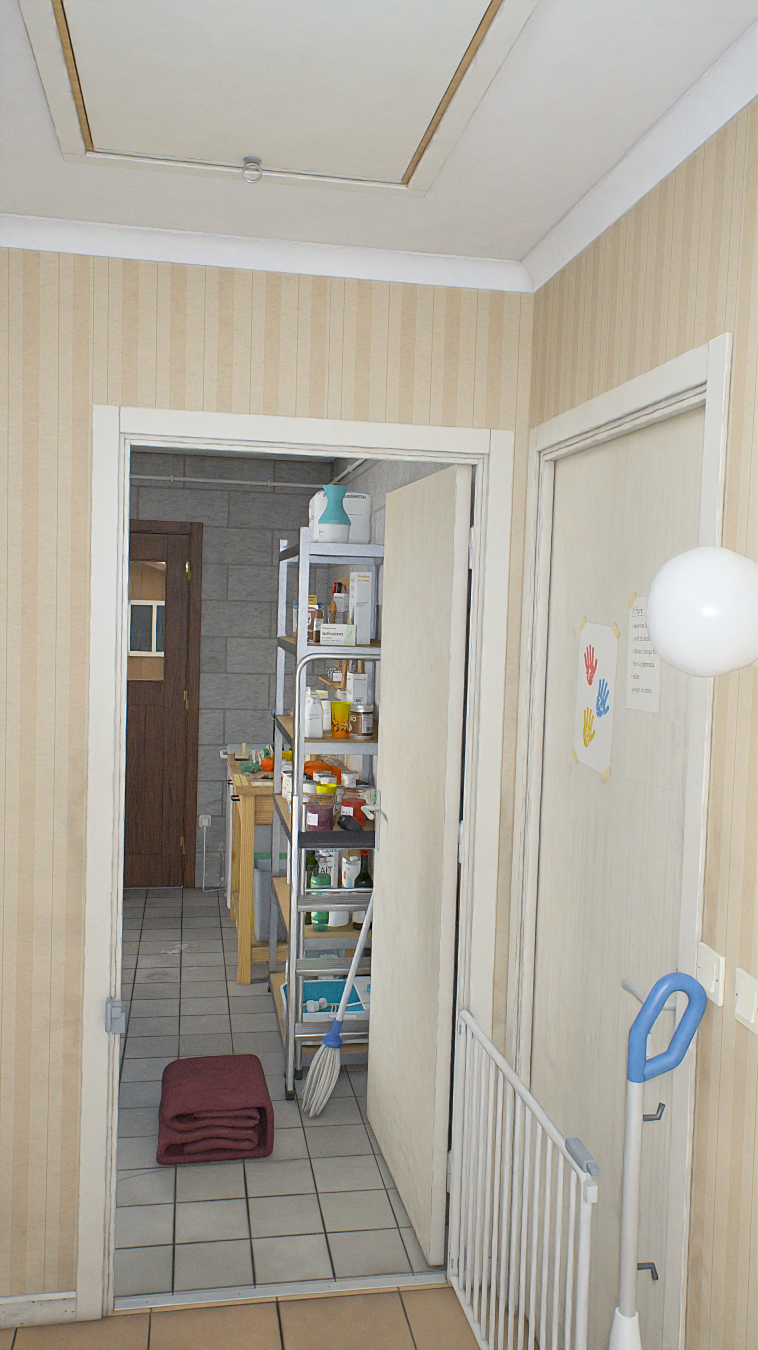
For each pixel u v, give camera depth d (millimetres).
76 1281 2621
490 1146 2483
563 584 2498
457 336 2634
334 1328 2626
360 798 4502
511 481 2669
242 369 2552
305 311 2568
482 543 2678
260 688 6477
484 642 2685
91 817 2551
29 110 1880
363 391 2604
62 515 2505
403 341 2612
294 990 3795
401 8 1511
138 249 2482
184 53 1654
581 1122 2327
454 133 1884
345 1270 2849
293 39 1602
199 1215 3078
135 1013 4526
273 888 4692
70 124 1904
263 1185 3241
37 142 2010
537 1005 2624
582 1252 1947
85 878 2559
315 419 2577
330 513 3895
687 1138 1757
